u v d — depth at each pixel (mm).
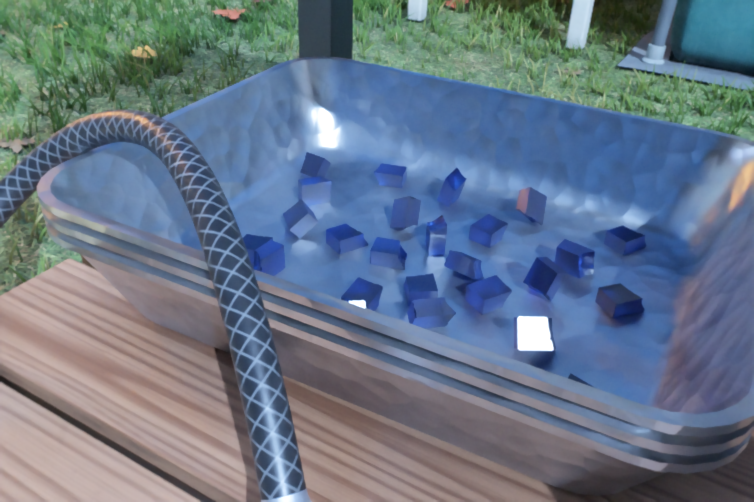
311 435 301
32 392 330
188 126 405
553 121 440
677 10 1577
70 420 322
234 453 292
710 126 1284
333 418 310
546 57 1643
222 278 249
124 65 1379
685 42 1576
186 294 288
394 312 349
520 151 452
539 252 402
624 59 1625
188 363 337
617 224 430
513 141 453
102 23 1701
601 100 1405
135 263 299
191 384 325
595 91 1436
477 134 462
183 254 277
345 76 497
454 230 420
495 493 279
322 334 263
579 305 359
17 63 1476
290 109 485
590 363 321
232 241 257
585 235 420
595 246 410
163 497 272
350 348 257
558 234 420
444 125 471
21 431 298
